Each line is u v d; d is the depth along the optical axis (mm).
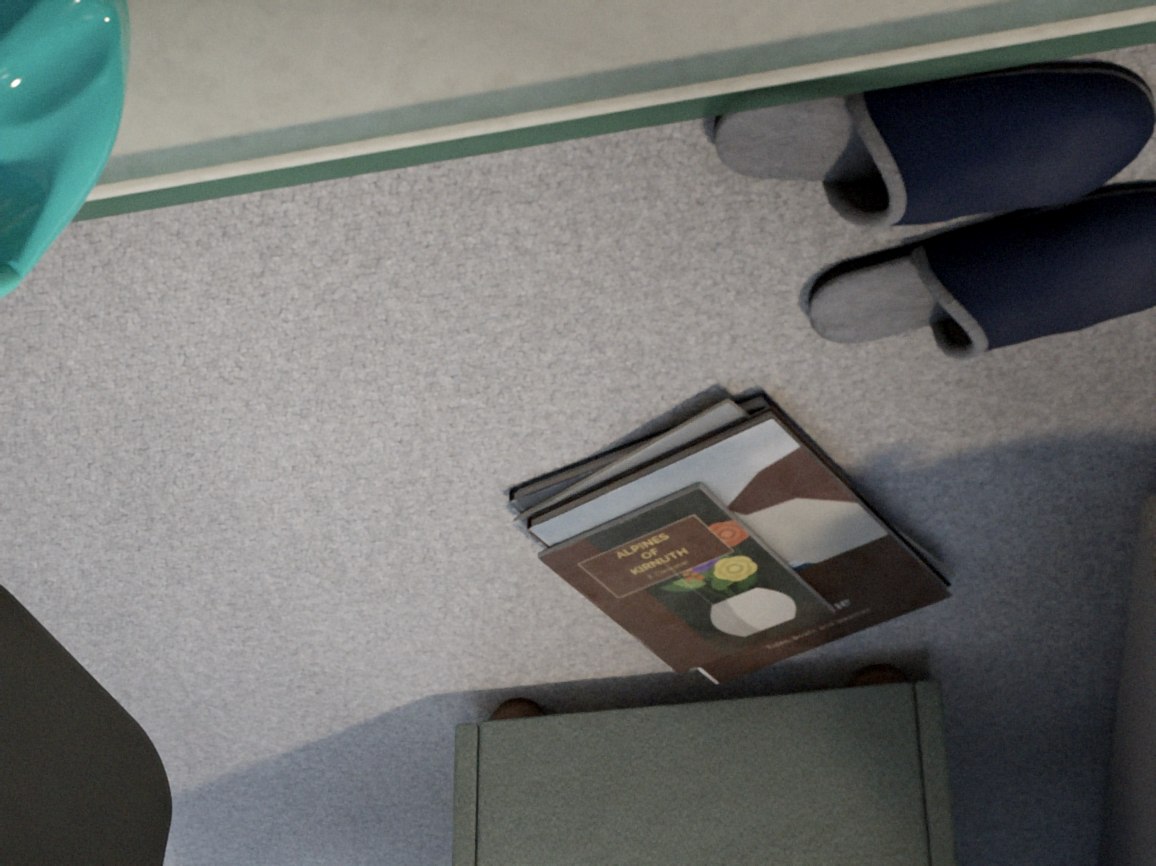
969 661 1840
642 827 1803
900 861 1724
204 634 1879
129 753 134
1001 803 2050
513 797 1852
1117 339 1479
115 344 1550
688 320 1490
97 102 324
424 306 1494
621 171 1372
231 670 1929
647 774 1826
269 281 1482
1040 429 1567
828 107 1295
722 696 1914
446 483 1669
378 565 1771
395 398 1583
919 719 1780
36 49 314
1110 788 1867
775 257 1431
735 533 1636
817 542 1651
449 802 2117
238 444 1643
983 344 1389
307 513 1714
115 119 328
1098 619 1773
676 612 1735
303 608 1834
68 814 126
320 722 1998
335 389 1578
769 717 1819
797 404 1560
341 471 1664
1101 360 1499
